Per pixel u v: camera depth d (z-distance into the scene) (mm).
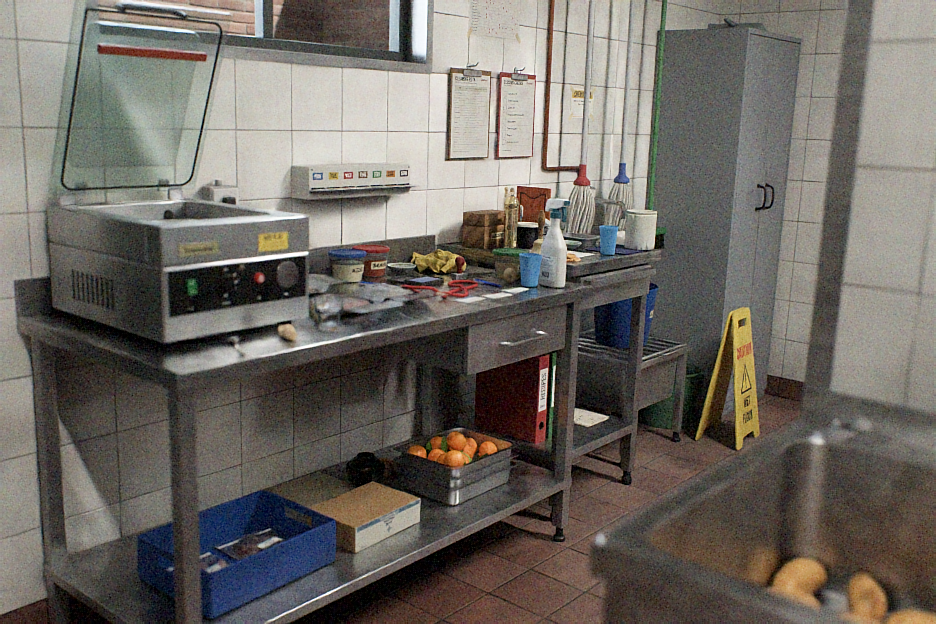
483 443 3036
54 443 2342
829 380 1663
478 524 2750
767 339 4793
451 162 3414
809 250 4676
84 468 2491
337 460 3208
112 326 2132
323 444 3146
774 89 4379
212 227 2038
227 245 2075
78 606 2542
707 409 4159
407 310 2505
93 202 2394
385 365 3317
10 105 2201
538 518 3316
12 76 2194
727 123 4199
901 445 1568
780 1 4602
